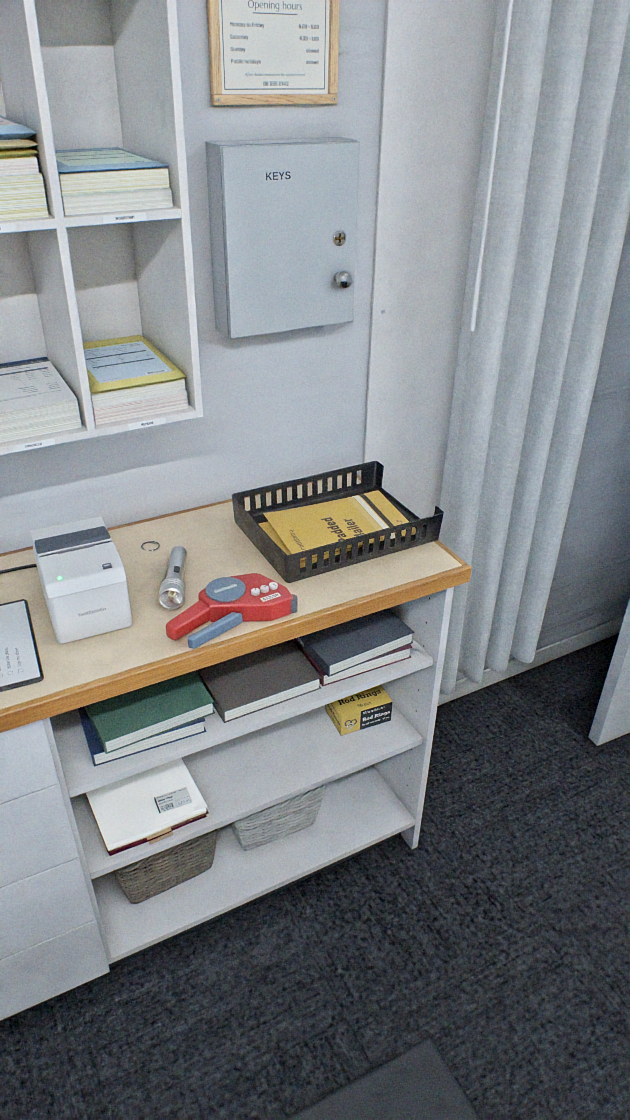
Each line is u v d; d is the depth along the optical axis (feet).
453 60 4.612
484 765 7.293
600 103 4.541
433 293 5.395
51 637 4.165
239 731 4.794
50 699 3.775
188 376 3.987
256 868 5.897
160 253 3.896
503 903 6.099
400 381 5.643
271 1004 5.413
